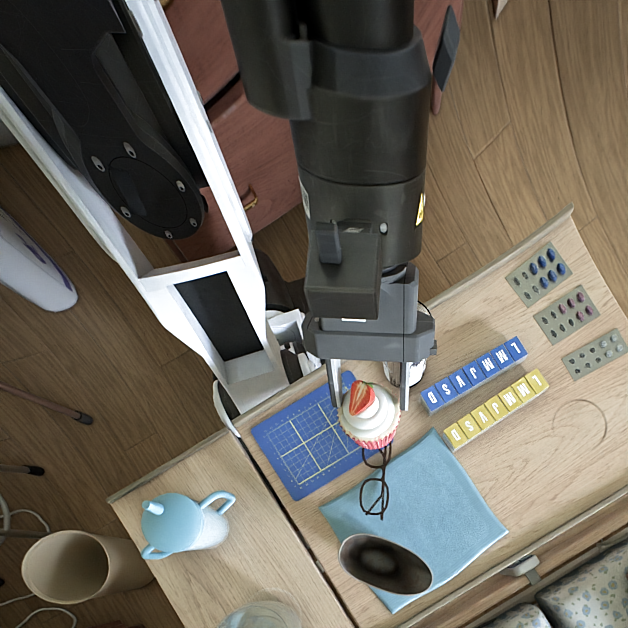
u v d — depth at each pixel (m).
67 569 1.235
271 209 1.272
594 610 0.839
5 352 1.416
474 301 0.639
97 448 1.406
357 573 0.516
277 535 0.629
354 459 0.630
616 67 1.429
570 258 0.640
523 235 1.420
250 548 0.629
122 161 0.503
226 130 1.106
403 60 0.261
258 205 1.244
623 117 1.426
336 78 0.254
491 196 1.425
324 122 0.262
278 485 0.632
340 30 0.254
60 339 1.418
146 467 1.402
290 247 1.425
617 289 1.412
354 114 0.257
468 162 1.429
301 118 0.260
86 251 1.426
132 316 1.420
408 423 0.634
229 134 1.113
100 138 0.490
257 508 0.631
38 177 1.431
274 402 0.628
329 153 0.268
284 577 0.627
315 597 0.625
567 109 1.429
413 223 0.301
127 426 1.408
